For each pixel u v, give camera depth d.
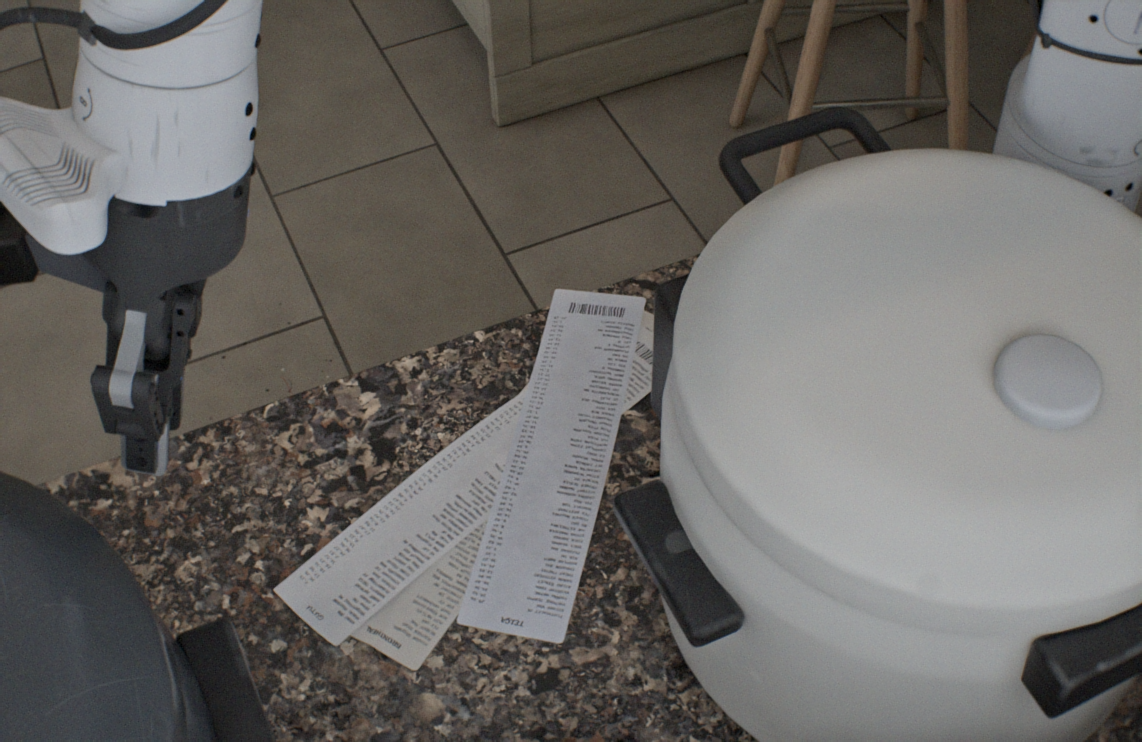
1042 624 0.580
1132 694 0.764
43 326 2.216
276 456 0.895
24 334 2.206
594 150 2.443
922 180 0.696
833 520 0.586
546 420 0.904
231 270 2.283
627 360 0.935
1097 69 0.717
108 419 0.606
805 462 0.595
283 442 0.902
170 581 0.835
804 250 0.667
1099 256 0.659
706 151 2.434
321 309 2.220
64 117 0.549
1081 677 0.575
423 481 0.875
